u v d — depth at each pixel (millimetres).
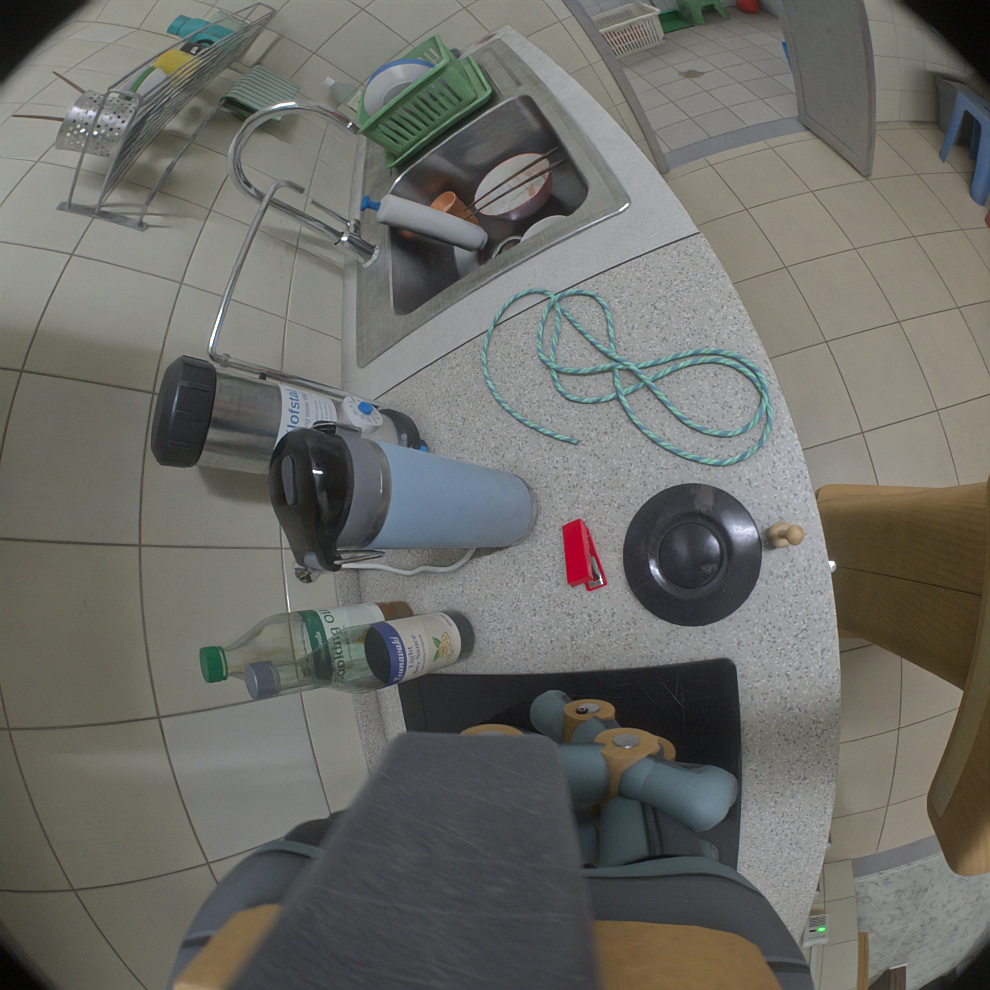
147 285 362
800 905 187
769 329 959
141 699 292
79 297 271
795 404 922
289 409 368
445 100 507
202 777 316
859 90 306
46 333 236
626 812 57
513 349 443
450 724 455
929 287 588
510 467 436
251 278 519
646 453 350
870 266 719
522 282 441
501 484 359
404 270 632
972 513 179
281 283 572
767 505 284
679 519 319
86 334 288
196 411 284
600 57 641
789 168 826
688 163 1066
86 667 249
